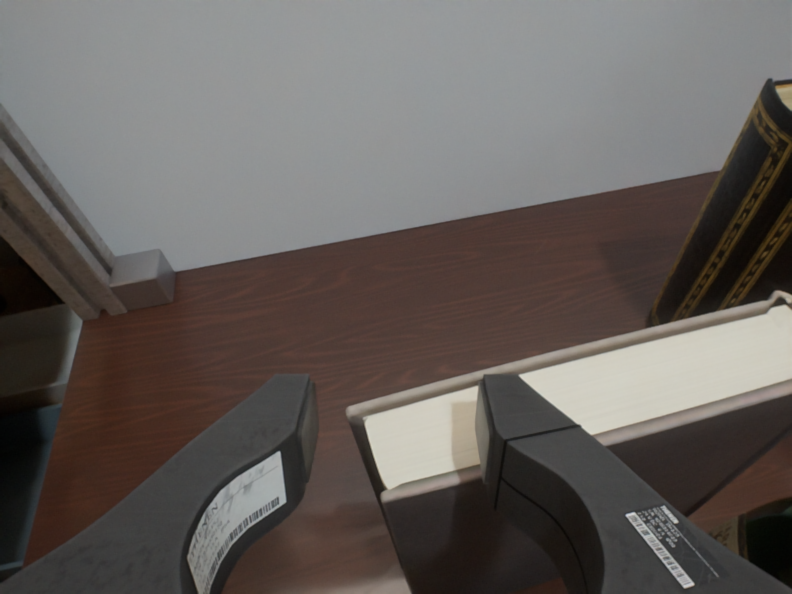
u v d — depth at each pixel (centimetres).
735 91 44.8
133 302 45.8
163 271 45.9
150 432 39.1
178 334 44.6
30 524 86.5
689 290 35.1
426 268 47.0
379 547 33.0
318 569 32.5
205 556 9.3
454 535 17.6
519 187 48.8
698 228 33.6
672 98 44.2
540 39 38.0
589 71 40.8
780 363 15.4
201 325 45.0
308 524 34.2
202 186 42.4
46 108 35.4
